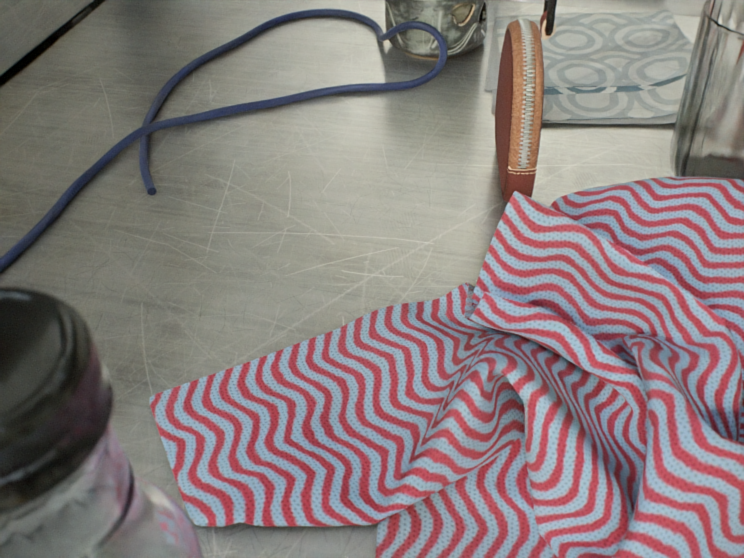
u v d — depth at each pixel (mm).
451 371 349
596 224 422
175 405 354
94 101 559
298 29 635
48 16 622
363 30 631
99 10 672
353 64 589
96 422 138
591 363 321
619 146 500
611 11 645
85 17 674
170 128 530
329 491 310
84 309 404
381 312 387
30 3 600
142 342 386
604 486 290
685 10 634
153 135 524
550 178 477
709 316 325
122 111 548
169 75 584
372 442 335
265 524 306
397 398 350
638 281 335
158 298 408
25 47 602
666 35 581
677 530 262
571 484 288
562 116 520
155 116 542
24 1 593
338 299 404
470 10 566
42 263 431
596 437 316
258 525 305
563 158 492
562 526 298
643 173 478
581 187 469
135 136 507
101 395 141
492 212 454
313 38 623
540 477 293
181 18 656
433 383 351
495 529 305
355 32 629
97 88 572
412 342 369
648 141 504
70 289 415
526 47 408
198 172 491
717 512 265
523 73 405
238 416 348
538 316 322
